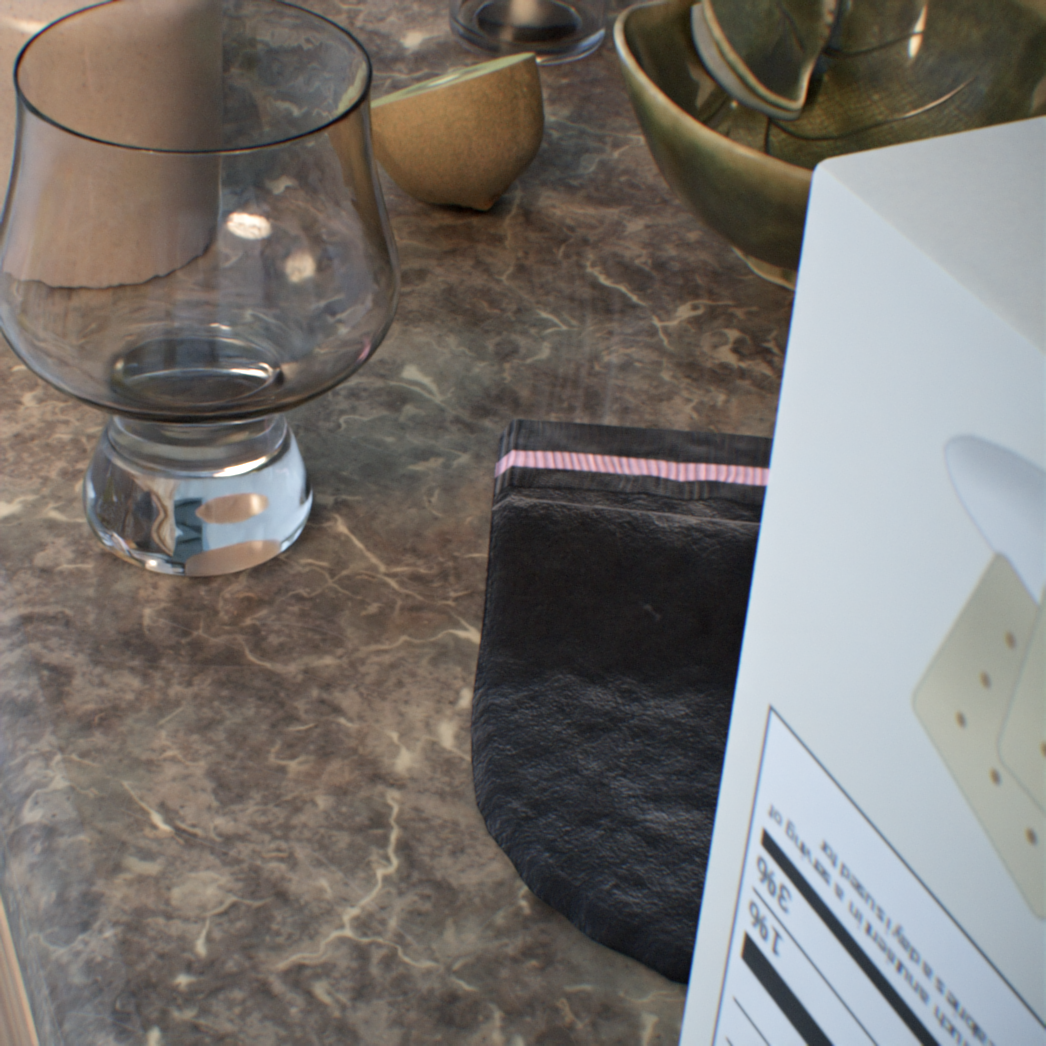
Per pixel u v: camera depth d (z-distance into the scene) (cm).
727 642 53.5
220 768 51.8
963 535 22.7
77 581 56.6
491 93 66.6
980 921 23.9
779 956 27.9
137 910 48.5
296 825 50.5
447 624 55.7
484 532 58.4
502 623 53.7
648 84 62.8
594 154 73.2
